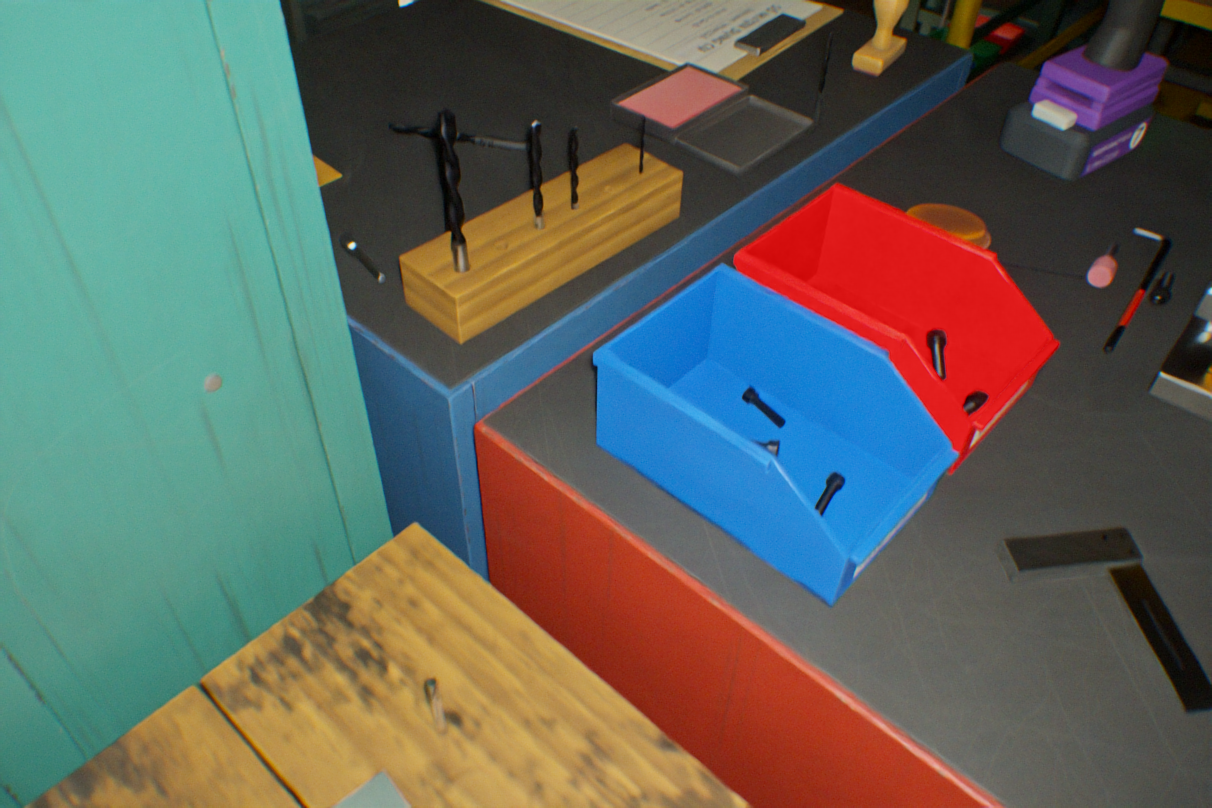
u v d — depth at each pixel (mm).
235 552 530
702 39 966
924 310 645
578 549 578
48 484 421
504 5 1023
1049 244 734
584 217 677
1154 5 742
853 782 497
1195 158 830
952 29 1981
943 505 548
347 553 606
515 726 501
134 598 492
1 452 398
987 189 788
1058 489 558
